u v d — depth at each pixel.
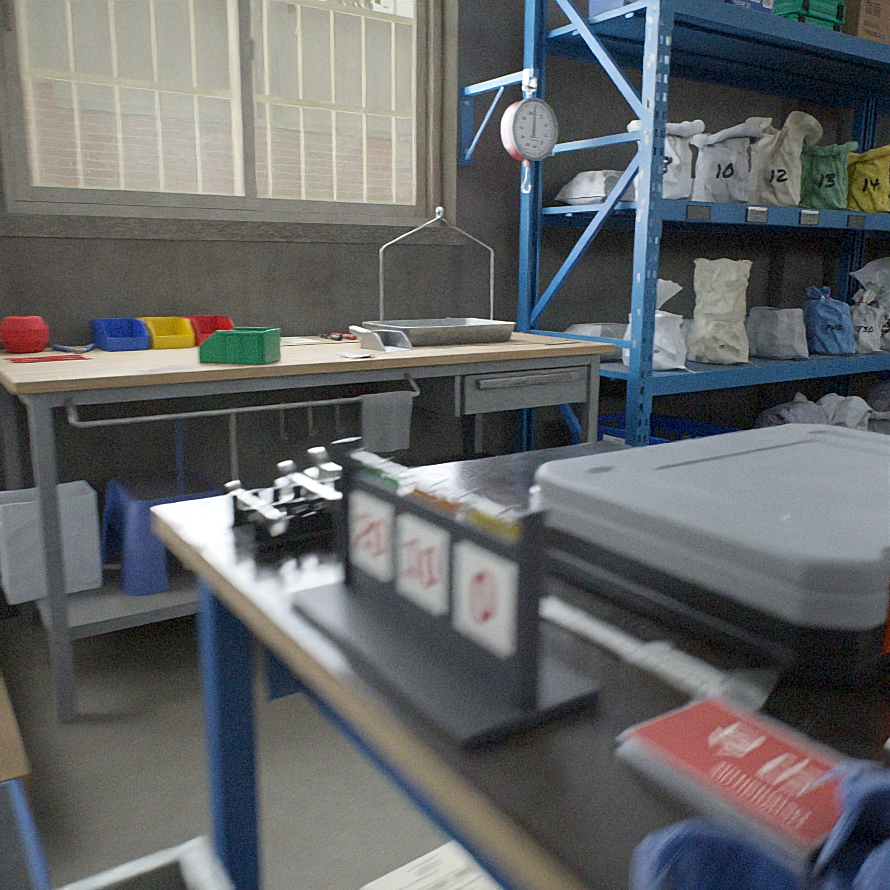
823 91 3.679
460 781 0.391
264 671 2.075
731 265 2.867
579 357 2.473
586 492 0.611
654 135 2.471
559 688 0.460
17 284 2.236
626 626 0.558
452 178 2.933
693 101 3.470
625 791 0.383
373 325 2.484
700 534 0.527
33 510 1.952
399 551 0.537
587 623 0.549
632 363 2.598
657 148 2.458
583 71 3.136
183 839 1.472
